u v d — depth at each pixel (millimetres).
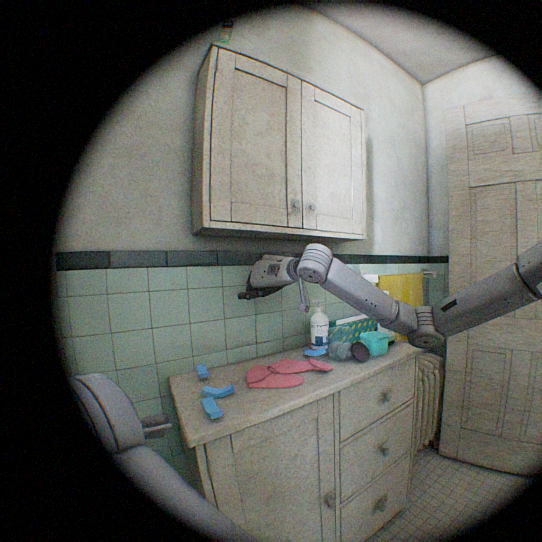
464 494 1082
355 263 1208
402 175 1442
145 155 650
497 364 1198
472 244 1242
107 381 128
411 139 1496
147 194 664
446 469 1275
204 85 618
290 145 771
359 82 1189
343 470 719
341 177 922
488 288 620
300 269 606
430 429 1366
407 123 1466
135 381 656
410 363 921
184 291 742
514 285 560
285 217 773
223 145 639
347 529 751
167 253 703
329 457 680
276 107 737
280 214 762
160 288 698
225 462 488
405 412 920
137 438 121
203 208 619
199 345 775
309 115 810
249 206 698
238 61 639
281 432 576
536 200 1054
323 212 875
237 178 676
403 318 727
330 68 1065
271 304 934
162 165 683
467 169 1217
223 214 653
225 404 561
